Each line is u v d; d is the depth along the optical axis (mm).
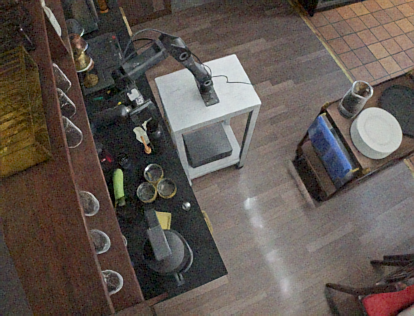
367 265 2004
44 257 548
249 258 2044
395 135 1427
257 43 2784
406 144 1518
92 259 549
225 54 2728
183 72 1497
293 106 2511
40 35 776
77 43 1340
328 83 2608
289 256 2045
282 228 2122
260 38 2810
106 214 863
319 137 1633
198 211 1270
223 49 2752
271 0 3034
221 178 2270
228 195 2219
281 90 2573
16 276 282
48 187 604
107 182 1319
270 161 2320
